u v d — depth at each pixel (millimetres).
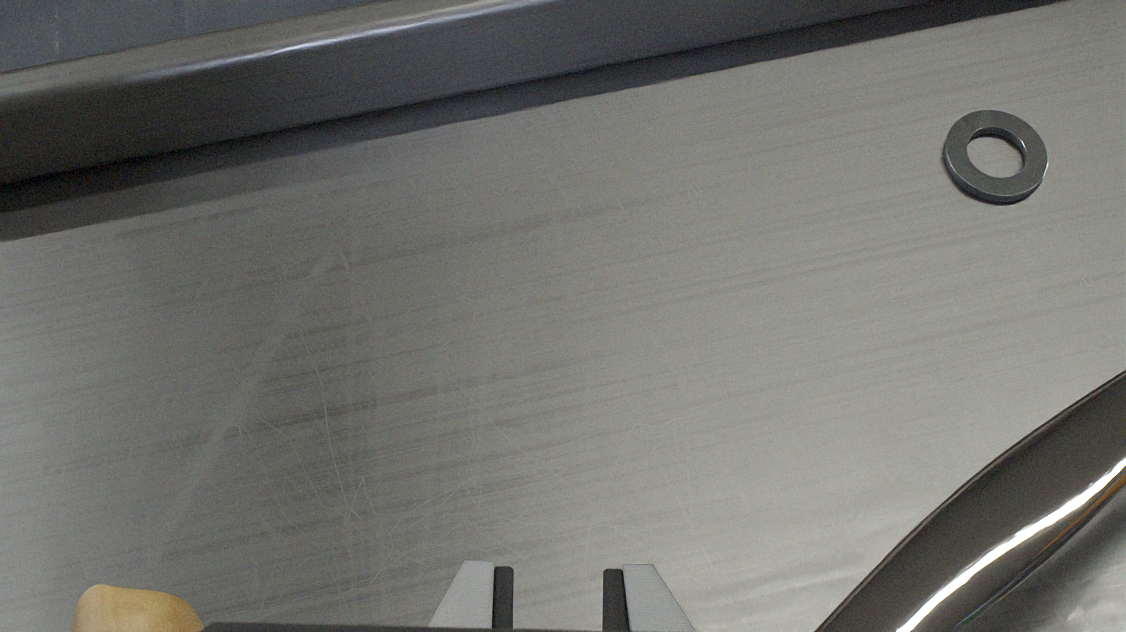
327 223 348
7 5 1490
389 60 350
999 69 363
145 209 350
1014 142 354
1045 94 360
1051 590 307
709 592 308
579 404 327
